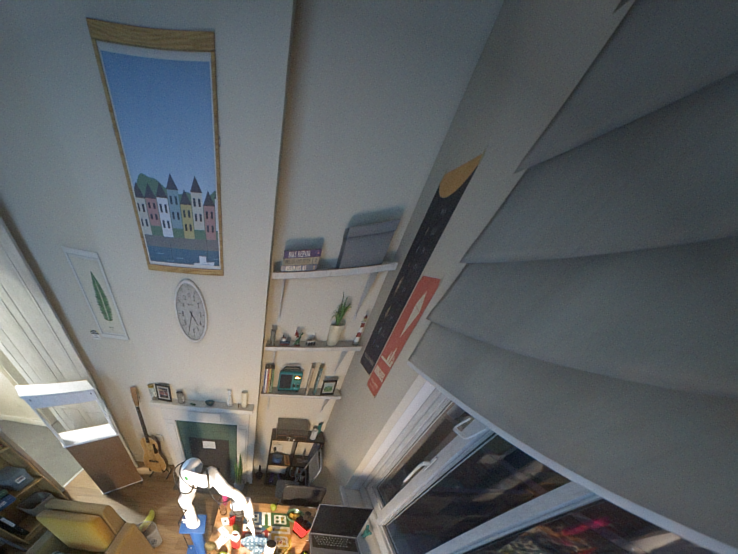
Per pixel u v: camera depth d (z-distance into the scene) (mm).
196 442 2506
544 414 538
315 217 1478
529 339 581
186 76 1157
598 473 454
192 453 2650
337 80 1271
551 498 637
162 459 2817
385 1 1196
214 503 2703
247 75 1138
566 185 638
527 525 683
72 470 3105
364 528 1403
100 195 1385
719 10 529
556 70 865
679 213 462
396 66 1252
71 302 1960
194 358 1848
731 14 513
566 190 633
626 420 447
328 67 1259
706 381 387
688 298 433
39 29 1189
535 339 571
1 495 1997
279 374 1987
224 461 2682
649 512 409
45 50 1208
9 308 1960
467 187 1069
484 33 1225
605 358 467
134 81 1186
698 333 410
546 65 904
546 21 961
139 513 2576
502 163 938
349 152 1358
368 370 1570
